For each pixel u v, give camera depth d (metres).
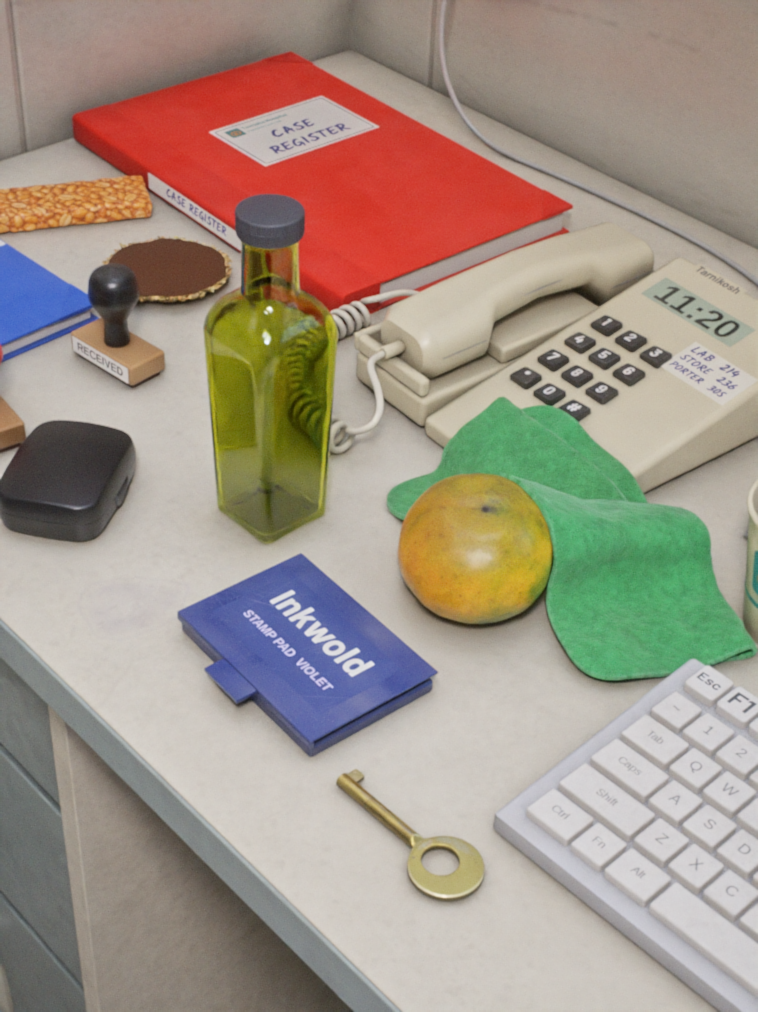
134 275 0.976
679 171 1.192
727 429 0.942
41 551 0.872
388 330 0.972
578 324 0.999
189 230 1.152
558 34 1.228
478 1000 0.662
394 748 0.769
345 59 1.395
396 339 0.969
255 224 0.777
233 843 0.721
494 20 1.273
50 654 0.810
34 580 0.853
